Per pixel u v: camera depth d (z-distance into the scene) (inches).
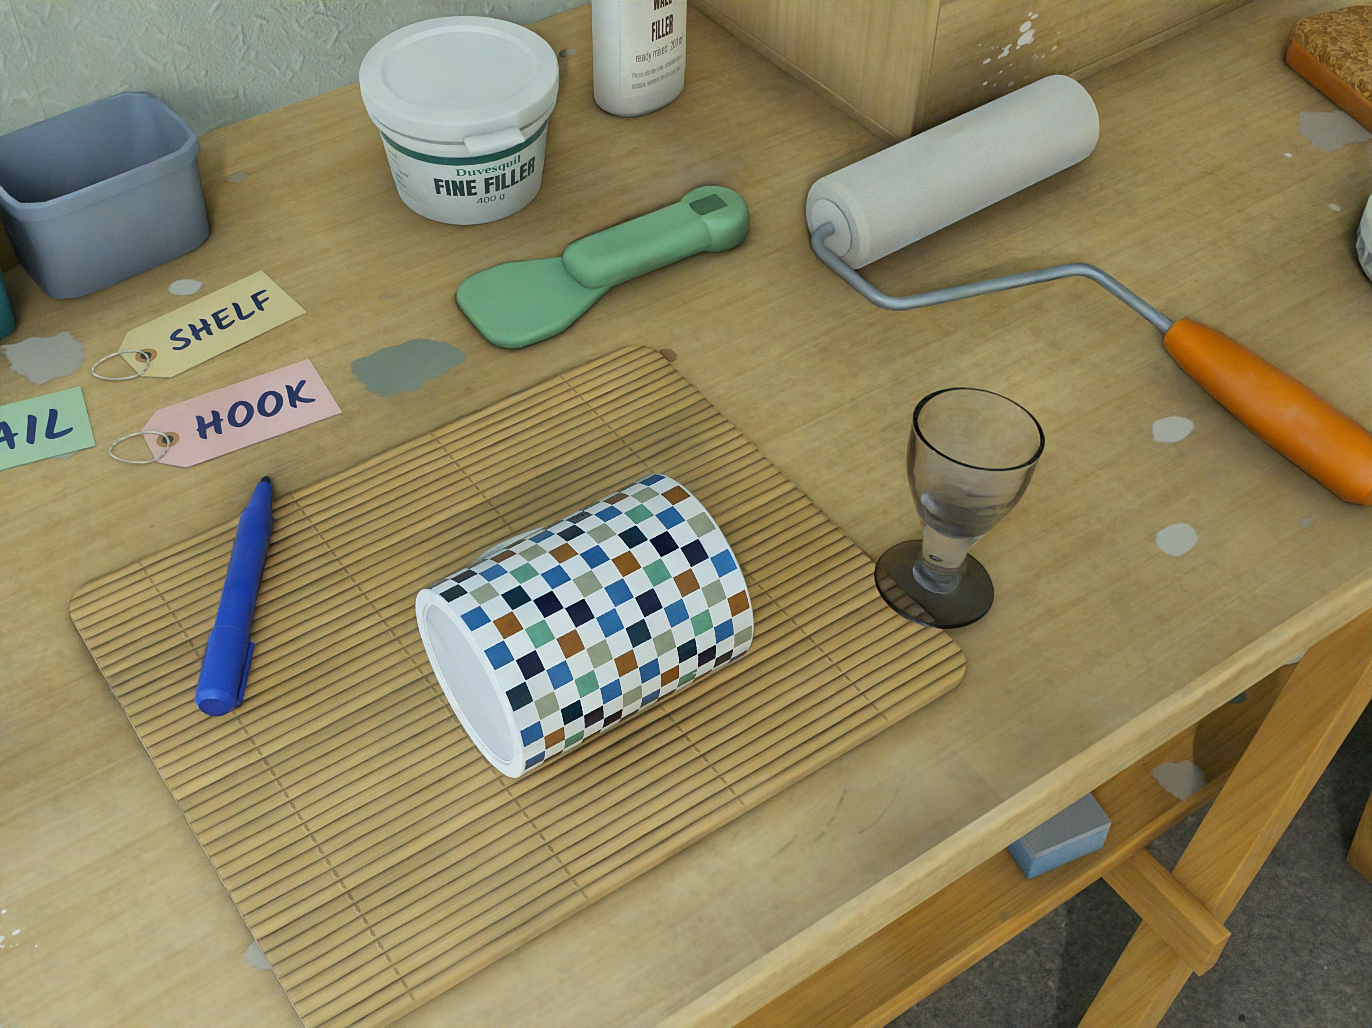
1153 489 31.32
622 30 37.65
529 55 35.90
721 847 25.86
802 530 30.21
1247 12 43.19
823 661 28.16
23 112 38.05
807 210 35.52
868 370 33.48
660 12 37.72
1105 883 60.51
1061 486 31.33
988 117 36.13
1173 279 35.62
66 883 25.25
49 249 33.45
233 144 38.47
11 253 35.60
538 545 25.60
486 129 34.26
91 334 33.86
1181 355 32.70
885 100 38.21
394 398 32.70
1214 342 32.32
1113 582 29.72
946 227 36.74
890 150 35.40
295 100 42.08
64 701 27.57
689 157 38.40
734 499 30.72
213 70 40.21
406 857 25.44
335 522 30.17
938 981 45.20
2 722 27.27
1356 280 35.69
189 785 26.27
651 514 25.86
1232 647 28.74
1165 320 33.27
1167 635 28.90
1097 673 28.31
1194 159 38.65
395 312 34.48
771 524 30.30
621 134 38.99
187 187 34.55
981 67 38.07
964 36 37.01
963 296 33.72
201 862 25.54
